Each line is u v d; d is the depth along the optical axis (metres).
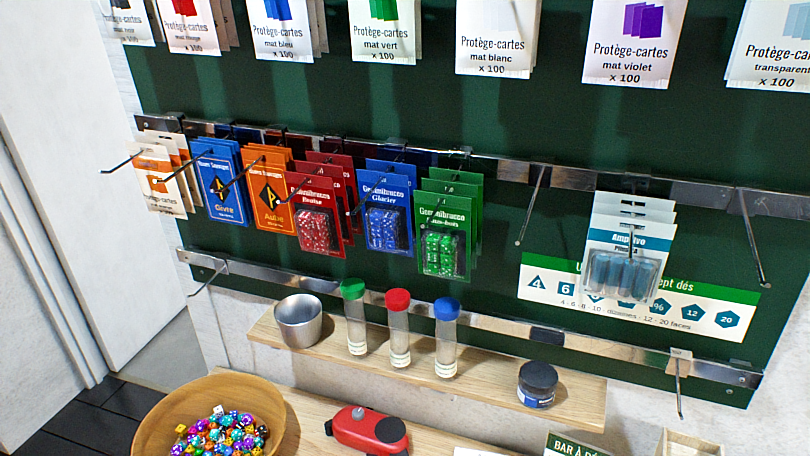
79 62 2.000
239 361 1.194
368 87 0.720
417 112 0.713
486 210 0.753
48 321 2.124
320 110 0.765
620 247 0.599
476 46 0.544
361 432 0.994
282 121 0.798
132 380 2.365
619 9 0.482
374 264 0.880
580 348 0.784
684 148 0.619
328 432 1.024
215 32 0.651
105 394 2.305
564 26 0.597
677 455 0.797
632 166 0.631
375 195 0.713
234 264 0.959
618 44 0.497
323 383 1.126
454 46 0.651
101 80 2.102
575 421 0.770
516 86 0.650
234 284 1.035
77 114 2.024
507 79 0.649
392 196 0.704
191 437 1.018
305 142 0.767
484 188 0.737
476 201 0.662
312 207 0.723
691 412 0.829
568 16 0.590
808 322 0.690
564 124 0.653
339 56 0.711
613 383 0.854
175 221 1.014
